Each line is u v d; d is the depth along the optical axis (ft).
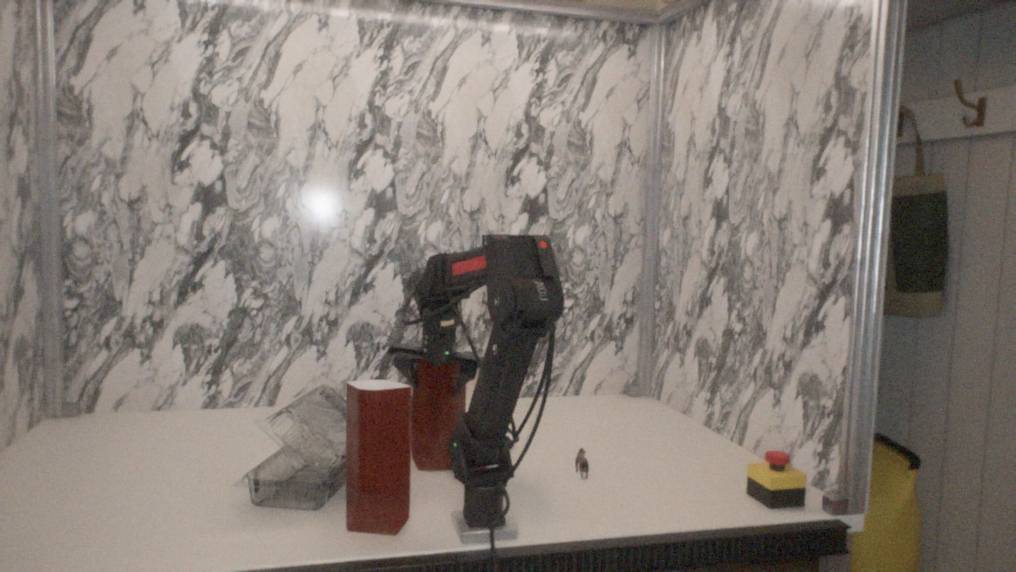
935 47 5.493
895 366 5.843
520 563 3.346
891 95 3.715
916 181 5.187
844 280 4.075
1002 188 4.963
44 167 5.100
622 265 6.339
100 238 5.306
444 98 5.822
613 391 6.431
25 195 4.867
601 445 4.972
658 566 3.527
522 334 3.133
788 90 4.567
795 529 3.722
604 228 6.265
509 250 3.123
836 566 3.947
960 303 5.272
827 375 4.206
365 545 3.375
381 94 5.699
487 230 6.011
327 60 5.576
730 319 5.186
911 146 5.700
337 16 5.564
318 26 5.537
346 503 3.575
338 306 5.770
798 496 3.986
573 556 3.413
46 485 4.000
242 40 5.415
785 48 4.600
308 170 5.617
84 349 5.349
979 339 5.124
